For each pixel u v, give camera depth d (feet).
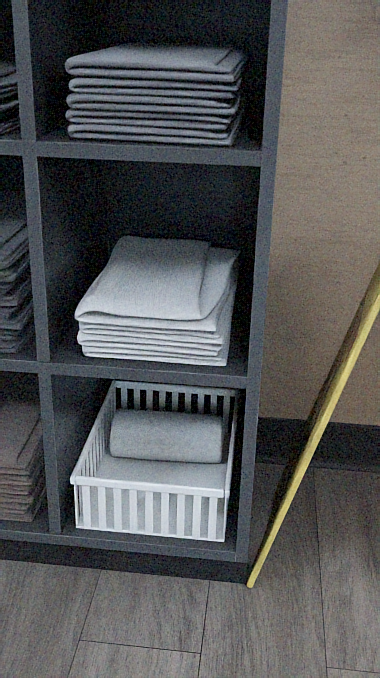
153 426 4.260
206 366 3.359
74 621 3.680
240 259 4.379
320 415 3.592
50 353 3.361
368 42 3.842
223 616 3.730
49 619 3.689
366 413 4.759
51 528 3.773
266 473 4.852
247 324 3.796
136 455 4.315
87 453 3.925
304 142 4.092
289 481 3.840
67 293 3.584
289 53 3.908
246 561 3.703
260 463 4.954
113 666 3.440
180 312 3.284
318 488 4.717
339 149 4.085
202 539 3.760
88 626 3.653
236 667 3.450
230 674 3.413
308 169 4.151
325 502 4.588
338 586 3.937
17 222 3.668
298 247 4.348
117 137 2.950
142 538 3.768
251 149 2.882
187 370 3.320
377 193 4.162
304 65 3.925
